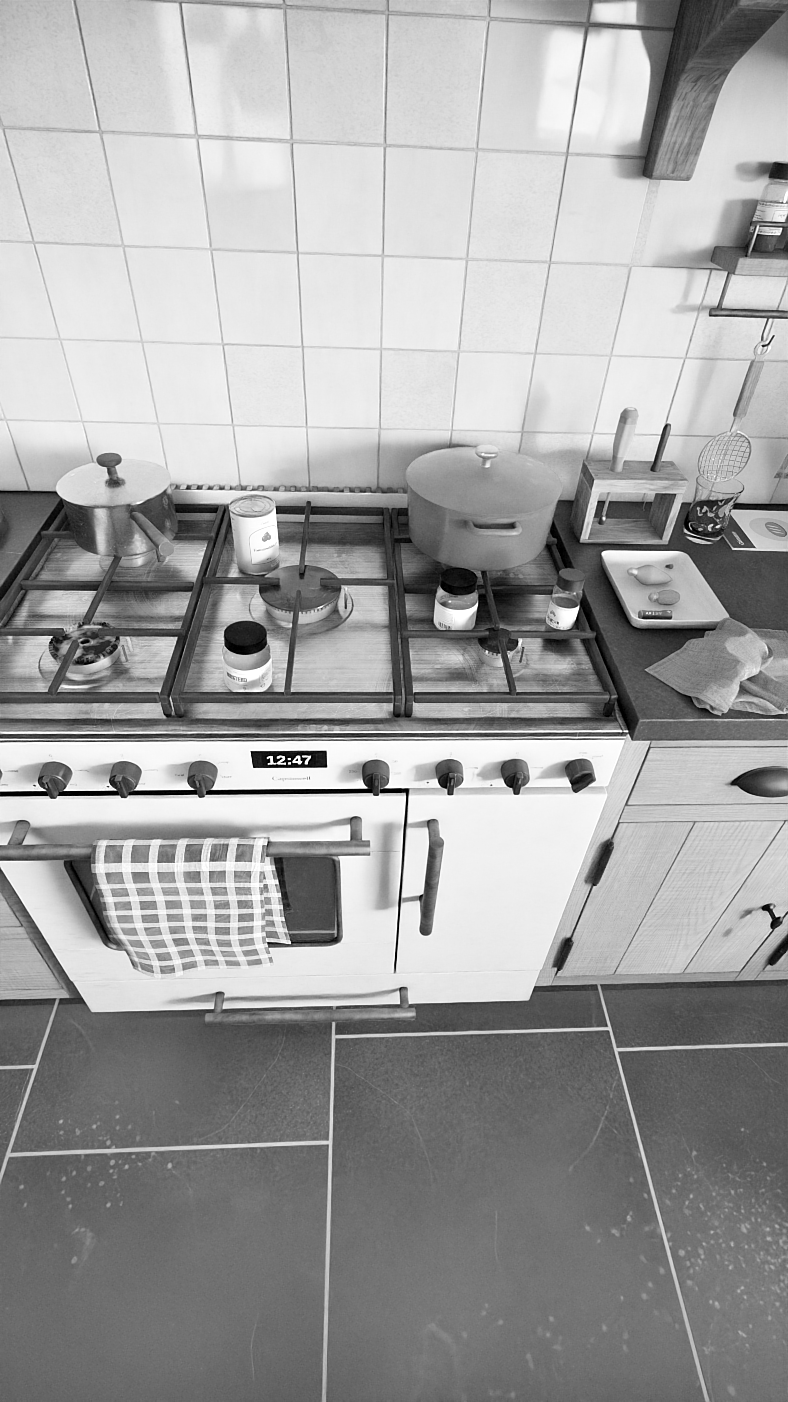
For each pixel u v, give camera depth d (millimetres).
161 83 901
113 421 1192
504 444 1249
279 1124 1336
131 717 904
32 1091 1361
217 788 947
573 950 1356
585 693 915
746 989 1573
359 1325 1127
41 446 1214
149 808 957
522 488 1064
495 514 1024
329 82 908
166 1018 1474
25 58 879
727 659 927
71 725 872
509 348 1139
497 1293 1163
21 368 1127
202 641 1027
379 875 1094
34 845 928
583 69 910
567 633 996
